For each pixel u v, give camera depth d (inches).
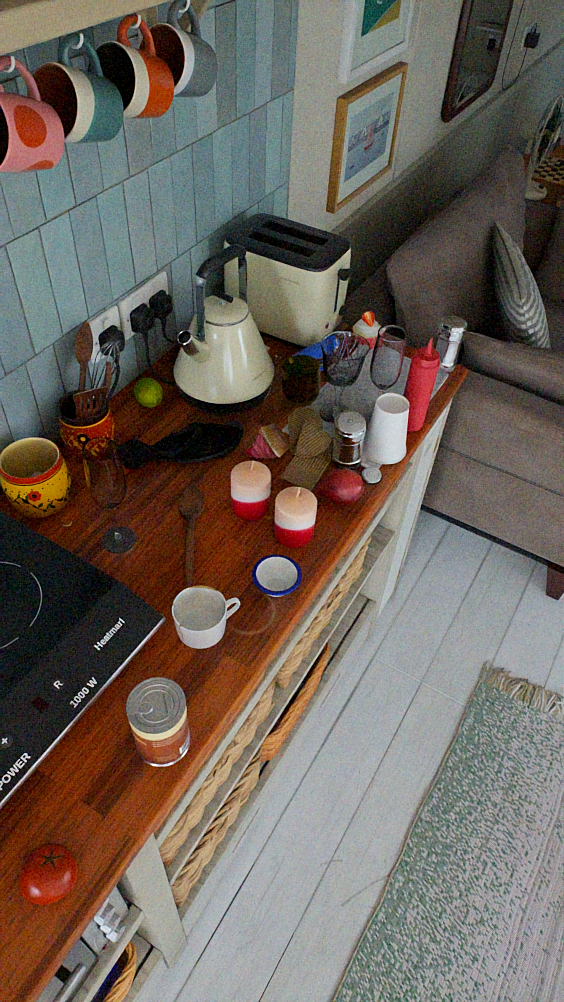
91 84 32.88
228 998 58.67
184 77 37.68
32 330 45.43
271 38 54.78
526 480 76.52
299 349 61.68
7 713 35.63
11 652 37.74
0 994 29.65
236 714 43.68
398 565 79.23
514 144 137.97
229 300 50.82
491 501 82.45
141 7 31.35
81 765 36.31
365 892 64.44
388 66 75.30
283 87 59.07
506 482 78.94
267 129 59.56
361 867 65.86
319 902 63.75
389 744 74.10
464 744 74.00
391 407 49.98
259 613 42.98
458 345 58.16
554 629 84.47
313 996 58.97
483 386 72.55
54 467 45.21
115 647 39.07
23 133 30.25
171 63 40.49
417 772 72.12
